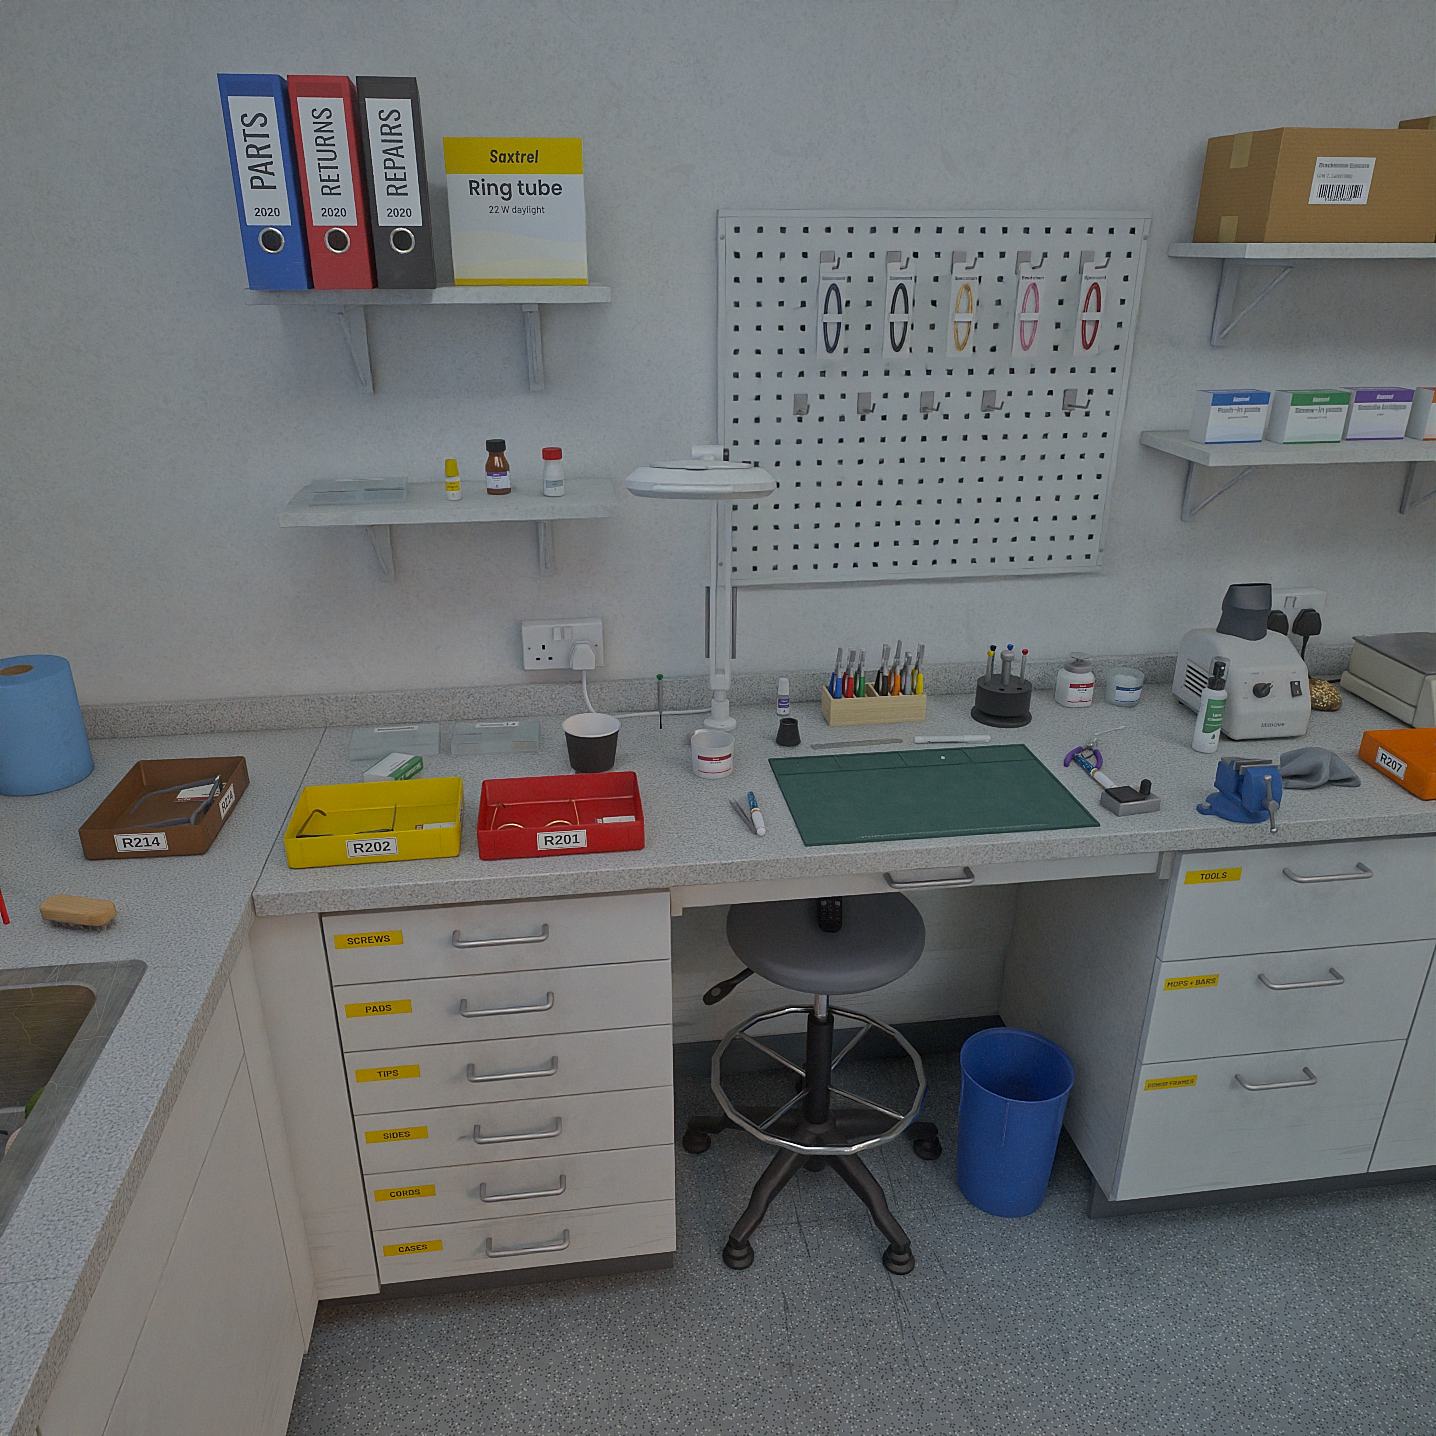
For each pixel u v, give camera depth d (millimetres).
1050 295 1937
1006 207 1886
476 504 1767
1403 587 2278
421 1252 1855
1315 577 2242
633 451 1960
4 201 1687
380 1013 1661
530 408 1908
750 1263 2042
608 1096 1781
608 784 1777
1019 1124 2042
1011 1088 2244
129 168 1692
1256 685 1964
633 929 1664
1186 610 2231
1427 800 1792
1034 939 2332
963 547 2097
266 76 1448
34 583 1910
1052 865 1759
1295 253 1744
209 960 1392
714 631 1989
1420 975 1918
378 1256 1846
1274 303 2013
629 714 2100
